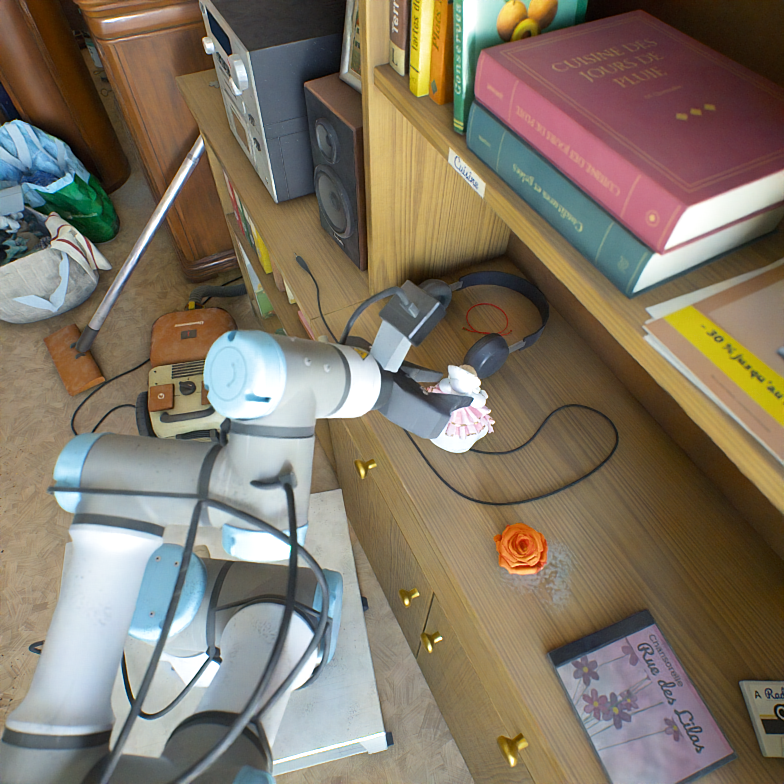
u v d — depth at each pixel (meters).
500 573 0.621
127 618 0.378
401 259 0.816
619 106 0.380
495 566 0.625
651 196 0.336
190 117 1.565
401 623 1.222
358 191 0.770
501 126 0.435
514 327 0.831
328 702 0.655
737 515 0.663
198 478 0.387
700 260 0.401
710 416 0.336
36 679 0.347
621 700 0.542
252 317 1.902
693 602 0.605
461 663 0.769
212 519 0.393
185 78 1.249
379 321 0.836
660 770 0.510
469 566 0.625
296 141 0.914
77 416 1.666
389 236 0.769
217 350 0.383
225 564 0.568
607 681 0.552
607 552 0.636
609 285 0.393
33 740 0.324
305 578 0.553
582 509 0.666
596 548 0.638
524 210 0.440
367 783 1.158
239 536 0.387
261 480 0.384
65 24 1.896
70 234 1.732
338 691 0.662
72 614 0.358
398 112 0.629
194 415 1.404
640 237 0.357
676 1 0.504
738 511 0.666
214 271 1.973
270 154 0.910
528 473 0.692
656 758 0.516
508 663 0.568
